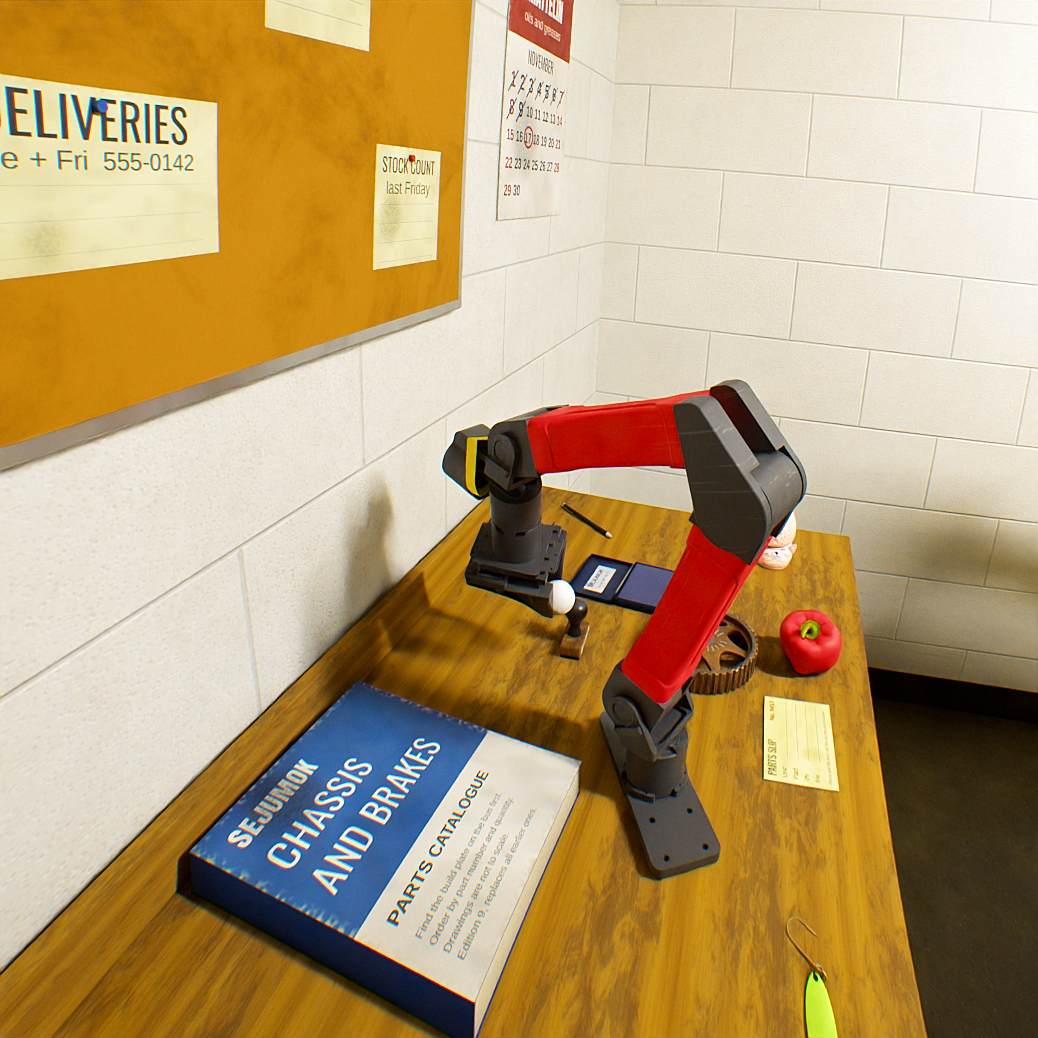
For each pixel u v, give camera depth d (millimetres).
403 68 721
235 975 437
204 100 464
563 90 1278
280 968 442
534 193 1196
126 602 451
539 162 1202
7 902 395
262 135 528
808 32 1505
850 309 1579
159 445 474
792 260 1596
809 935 486
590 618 900
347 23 614
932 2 1425
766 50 1536
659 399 575
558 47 1223
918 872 1209
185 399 478
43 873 412
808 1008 438
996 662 1611
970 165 1460
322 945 442
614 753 646
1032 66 1392
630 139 1648
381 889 463
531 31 1093
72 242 376
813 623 817
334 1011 422
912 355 1557
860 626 906
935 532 1604
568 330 1488
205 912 472
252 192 526
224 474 544
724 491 491
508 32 1007
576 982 446
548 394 1398
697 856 534
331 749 585
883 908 509
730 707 741
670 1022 428
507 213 1090
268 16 513
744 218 1609
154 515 472
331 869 474
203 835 503
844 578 1033
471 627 856
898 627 1664
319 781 549
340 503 718
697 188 1626
